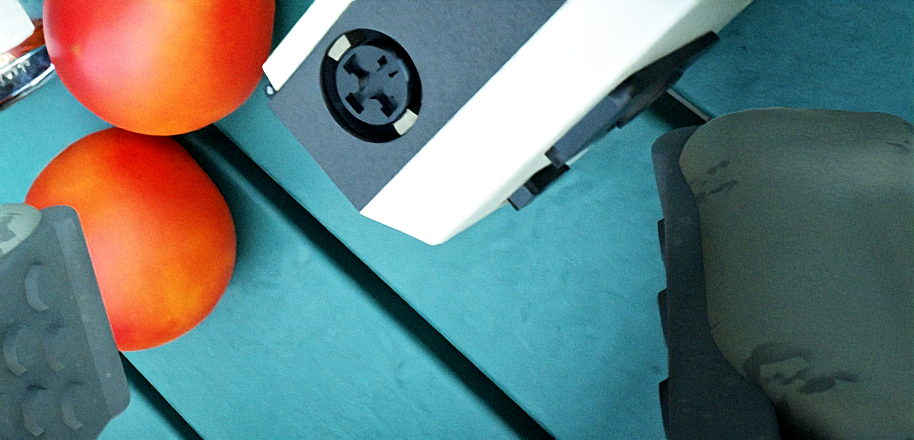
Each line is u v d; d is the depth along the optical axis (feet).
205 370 1.239
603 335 0.967
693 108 3.279
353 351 1.120
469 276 1.030
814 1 0.823
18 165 1.345
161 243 1.066
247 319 1.190
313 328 1.143
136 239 1.063
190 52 0.985
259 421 1.209
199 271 1.083
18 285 0.277
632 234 0.935
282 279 1.153
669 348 0.176
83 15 1.000
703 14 0.727
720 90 0.873
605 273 0.955
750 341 0.166
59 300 0.291
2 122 1.346
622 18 0.701
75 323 0.295
